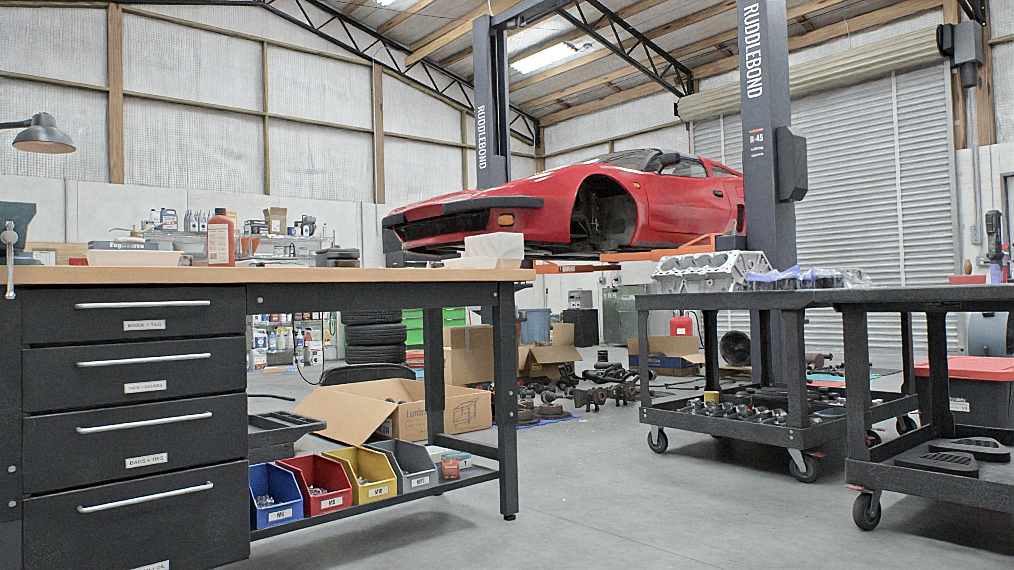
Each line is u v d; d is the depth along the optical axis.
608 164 5.030
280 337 9.113
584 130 12.318
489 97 7.113
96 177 8.262
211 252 1.905
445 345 6.407
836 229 8.779
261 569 2.163
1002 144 7.468
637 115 11.420
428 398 2.929
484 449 2.671
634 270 11.317
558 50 10.234
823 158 8.891
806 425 2.931
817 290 2.241
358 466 2.470
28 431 1.595
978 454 2.548
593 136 12.153
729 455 3.482
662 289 3.597
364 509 2.193
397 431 3.997
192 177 8.980
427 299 2.359
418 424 4.059
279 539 2.435
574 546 2.281
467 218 4.821
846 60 8.326
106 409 1.702
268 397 6.204
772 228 4.736
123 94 8.456
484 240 2.649
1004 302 2.023
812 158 9.014
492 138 7.117
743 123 4.899
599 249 5.237
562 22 9.912
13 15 7.785
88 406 1.695
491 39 7.461
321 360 9.312
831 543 2.238
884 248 8.343
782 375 4.694
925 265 8.005
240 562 2.228
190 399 1.832
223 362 1.892
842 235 8.723
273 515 2.001
